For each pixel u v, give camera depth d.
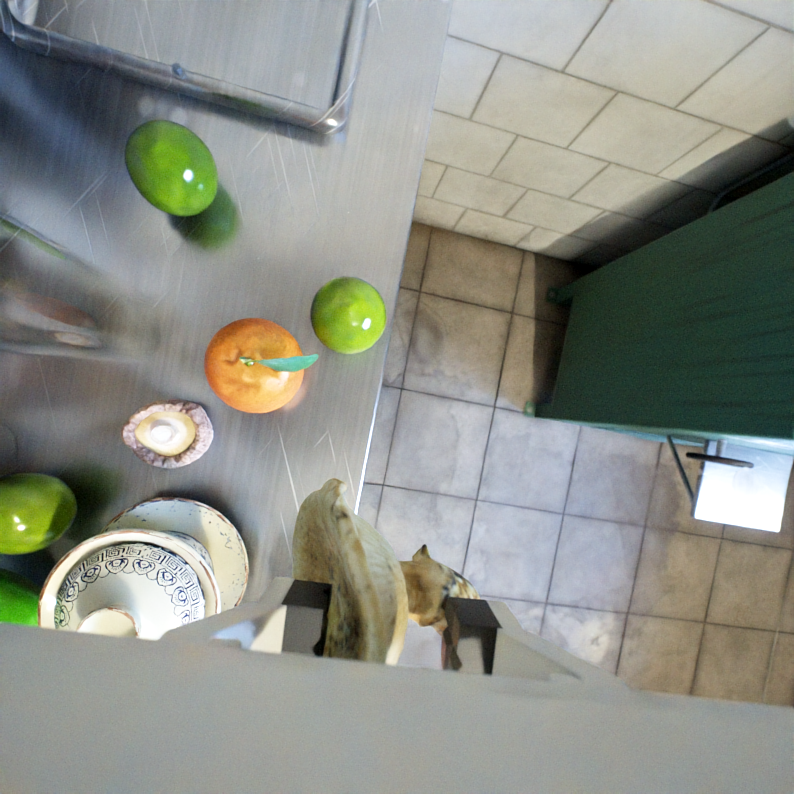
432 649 1.273
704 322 0.729
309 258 0.321
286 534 0.327
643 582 1.366
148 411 0.291
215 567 0.311
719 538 1.405
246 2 0.303
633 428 0.904
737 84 0.600
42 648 0.050
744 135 0.687
